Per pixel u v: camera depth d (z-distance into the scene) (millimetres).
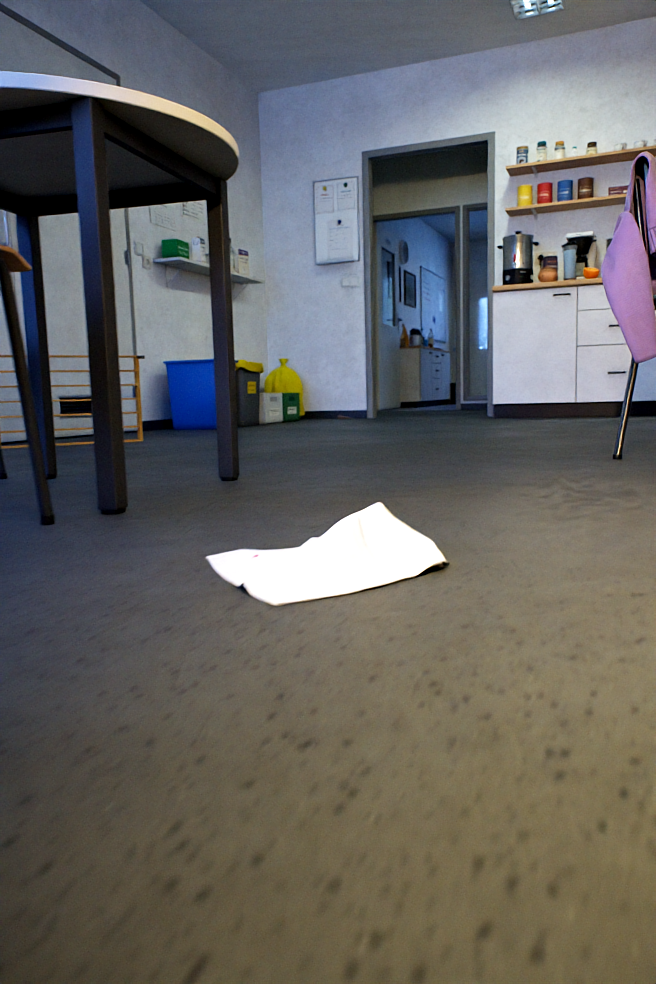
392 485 1735
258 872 344
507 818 381
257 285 6315
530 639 649
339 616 730
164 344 5090
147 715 515
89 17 4362
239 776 430
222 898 327
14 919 319
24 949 301
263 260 6408
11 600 823
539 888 328
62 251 4164
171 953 296
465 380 8038
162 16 4989
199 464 2406
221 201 1833
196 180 1728
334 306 6249
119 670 602
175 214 5175
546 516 1264
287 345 6439
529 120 5552
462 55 5664
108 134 1397
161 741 476
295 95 6154
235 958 293
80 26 4294
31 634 702
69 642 675
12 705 540
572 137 5463
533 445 2818
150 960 293
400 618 718
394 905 320
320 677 575
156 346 5006
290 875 341
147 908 322
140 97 1374
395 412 7728
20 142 1554
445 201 7904
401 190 8052
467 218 7881
